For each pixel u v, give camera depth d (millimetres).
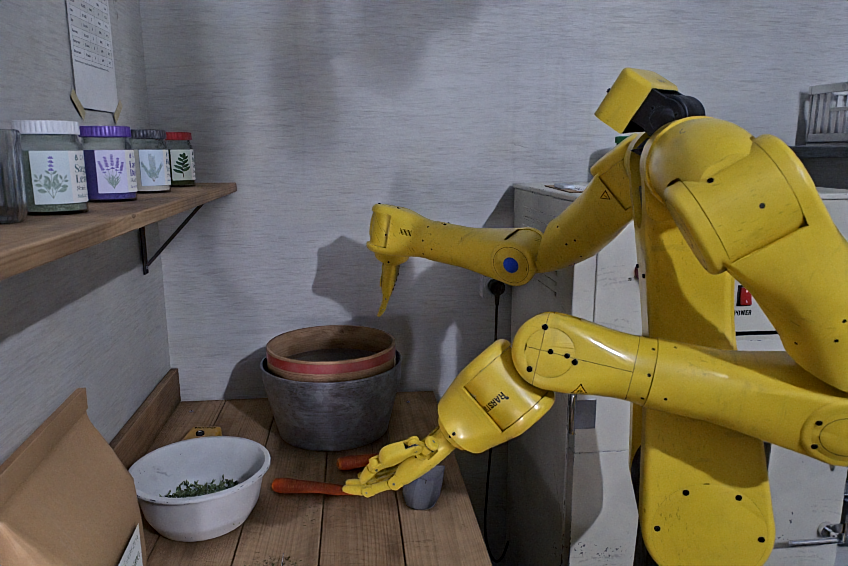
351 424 1401
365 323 1734
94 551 696
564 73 1660
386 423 1494
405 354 1764
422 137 1654
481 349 1785
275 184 1637
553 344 709
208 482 1246
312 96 1605
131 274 1421
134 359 1426
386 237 1341
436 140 1659
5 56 922
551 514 1425
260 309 1696
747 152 573
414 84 1625
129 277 1407
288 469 1338
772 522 792
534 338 714
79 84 1161
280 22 1563
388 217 1334
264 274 1679
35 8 1014
